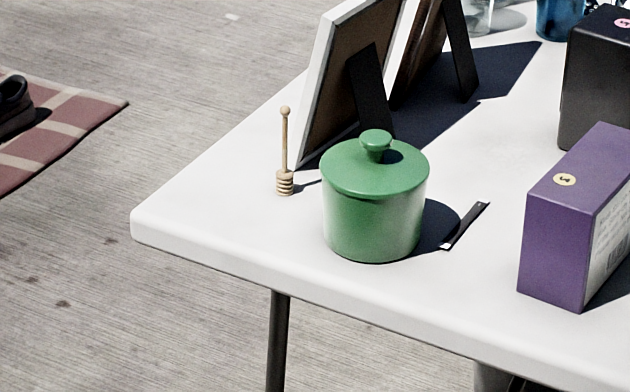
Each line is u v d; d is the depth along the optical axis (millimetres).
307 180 1638
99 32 3583
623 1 1911
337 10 1536
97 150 3110
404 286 1472
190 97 3313
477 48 1921
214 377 2485
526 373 1407
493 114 1772
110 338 2570
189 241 1553
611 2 1938
